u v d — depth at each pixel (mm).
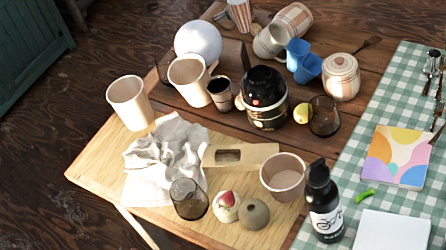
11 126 2545
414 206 1219
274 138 1399
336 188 1047
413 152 1306
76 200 2179
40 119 2565
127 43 2957
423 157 1293
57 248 2001
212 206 1257
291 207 1242
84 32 3069
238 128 1434
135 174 1336
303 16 1623
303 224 1206
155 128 1451
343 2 3051
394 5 2996
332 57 1444
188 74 1506
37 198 2194
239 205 1214
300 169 1284
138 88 1457
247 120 1451
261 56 1582
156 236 1632
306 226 1202
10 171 2318
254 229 1175
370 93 1490
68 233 2055
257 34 1579
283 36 1612
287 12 1606
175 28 3013
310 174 979
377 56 1596
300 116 1393
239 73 1590
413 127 1389
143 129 1454
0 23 2400
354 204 1236
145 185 1309
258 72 1352
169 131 1438
